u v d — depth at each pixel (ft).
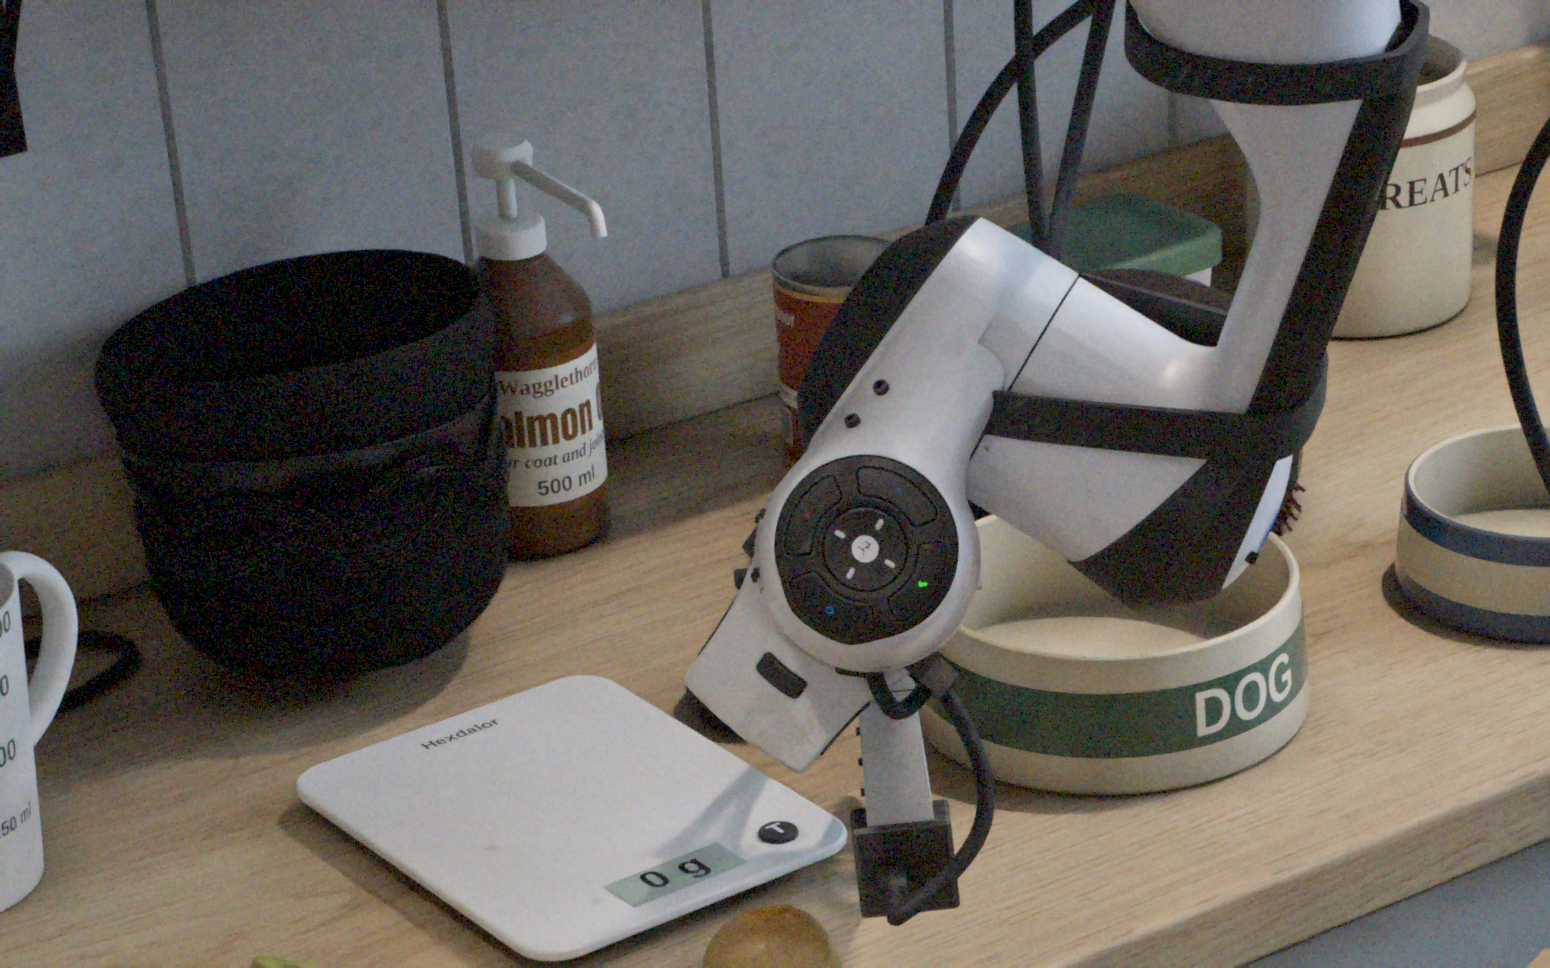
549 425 7.076
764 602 5.680
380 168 7.153
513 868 6.163
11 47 6.559
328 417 6.431
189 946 6.110
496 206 7.318
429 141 7.189
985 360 5.295
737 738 6.623
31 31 6.688
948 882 5.766
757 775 6.391
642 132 7.437
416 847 6.224
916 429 5.241
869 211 7.803
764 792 6.345
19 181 6.774
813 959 5.912
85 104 6.790
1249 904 6.195
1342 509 7.297
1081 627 6.856
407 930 6.135
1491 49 8.586
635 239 7.516
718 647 5.708
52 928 6.163
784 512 5.226
